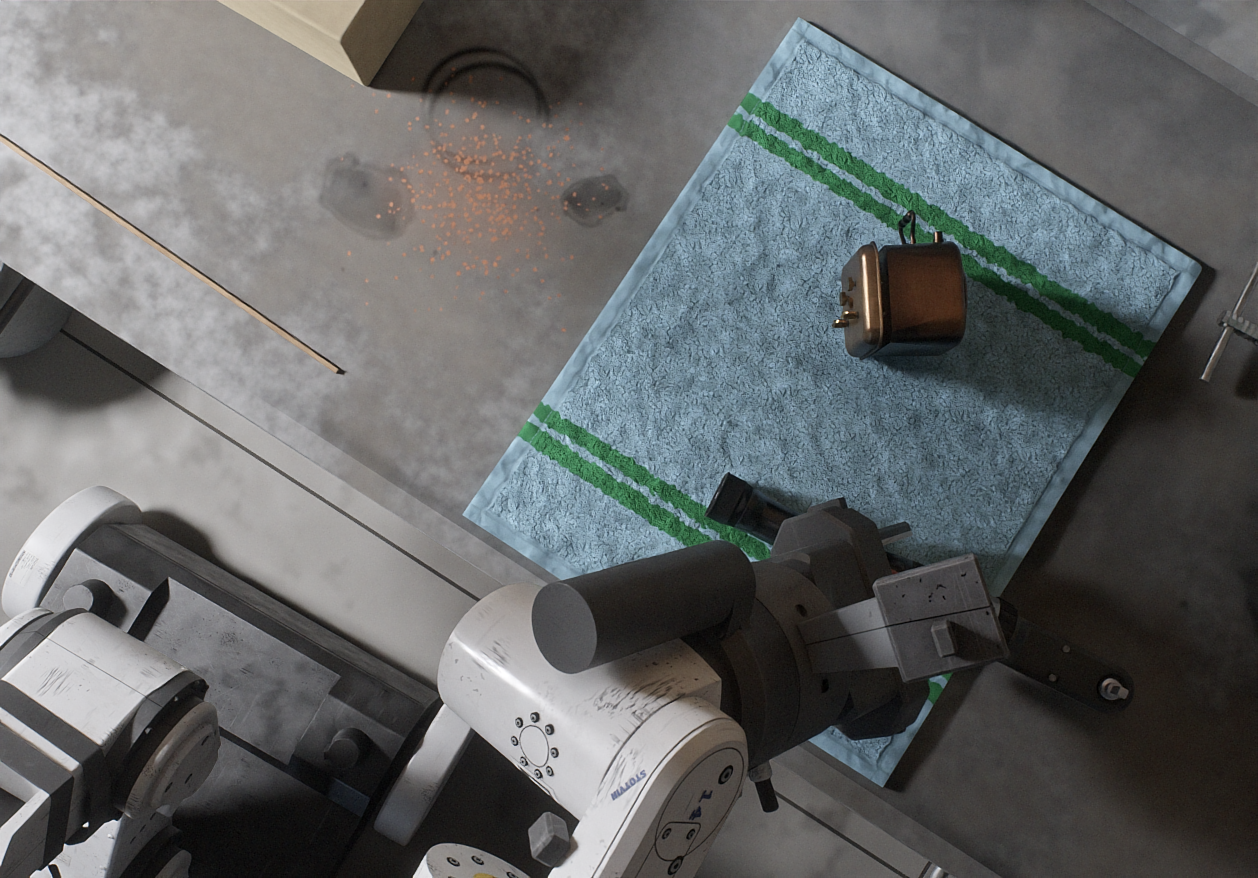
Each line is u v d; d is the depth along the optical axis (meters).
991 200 0.664
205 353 0.660
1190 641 0.650
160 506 1.531
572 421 0.654
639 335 0.657
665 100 0.673
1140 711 0.647
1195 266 0.662
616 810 0.389
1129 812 0.643
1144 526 0.655
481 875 0.447
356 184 0.668
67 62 0.673
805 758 0.644
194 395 1.542
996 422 0.654
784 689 0.461
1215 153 0.672
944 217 0.663
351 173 0.669
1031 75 0.675
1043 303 0.660
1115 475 0.657
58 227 0.665
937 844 0.641
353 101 0.672
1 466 1.534
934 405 0.655
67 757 0.868
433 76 0.673
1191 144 0.673
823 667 0.471
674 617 0.421
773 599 0.484
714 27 0.677
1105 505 0.656
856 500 0.651
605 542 0.648
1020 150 0.672
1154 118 0.674
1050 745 0.645
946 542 0.649
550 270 0.665
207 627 1.328
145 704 0.924
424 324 0.662
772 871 1.498
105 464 1.535
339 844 1.332
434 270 0.664
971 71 0.675
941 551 0.649
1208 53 0.677
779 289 0.660
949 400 0.655
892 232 0.663
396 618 1.521
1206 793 0.644
